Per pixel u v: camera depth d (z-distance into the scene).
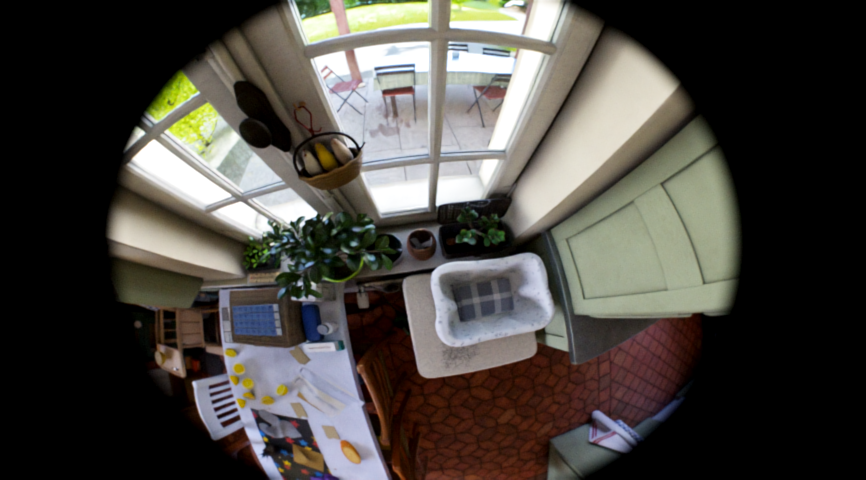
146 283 0.322
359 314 1.414
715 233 0.110
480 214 0.648
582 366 1.188
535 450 0.890
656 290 0.218
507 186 0.568
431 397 1.172
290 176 0.381
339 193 0.474
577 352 0.419
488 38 0.152
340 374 0.610
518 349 0.589
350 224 0.460
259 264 0.675
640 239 0.254
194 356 1.145
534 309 0.574
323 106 0.237
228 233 0.555
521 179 0.535
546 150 0.385
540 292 0.529
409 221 0.742
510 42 0.155
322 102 0.230
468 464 0.881
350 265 0.489
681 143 0.126
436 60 0.191
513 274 0.666
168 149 0.176
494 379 1.213
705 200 0.118
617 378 1.088
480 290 0.644
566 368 1.198
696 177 0.123
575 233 0.442
